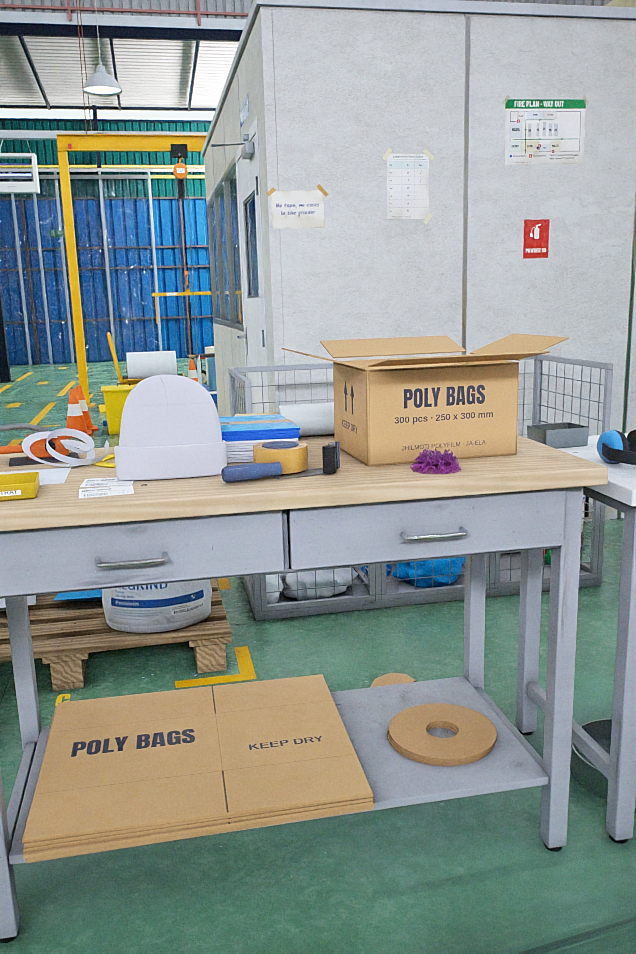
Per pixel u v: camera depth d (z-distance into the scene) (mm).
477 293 4065
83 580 1482
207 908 1704
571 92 3941
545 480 1592
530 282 4107
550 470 1599
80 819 1627
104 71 8370
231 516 1511
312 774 1758
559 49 3885
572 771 2143
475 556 2181
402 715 2051
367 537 1572
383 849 1870
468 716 2037
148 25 13039
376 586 3286
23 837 1577
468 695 2181
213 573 1528
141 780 1754
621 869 1783
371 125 3792
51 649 2660
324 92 3721
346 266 3910
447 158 3893
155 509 1454
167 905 1716
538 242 4069
